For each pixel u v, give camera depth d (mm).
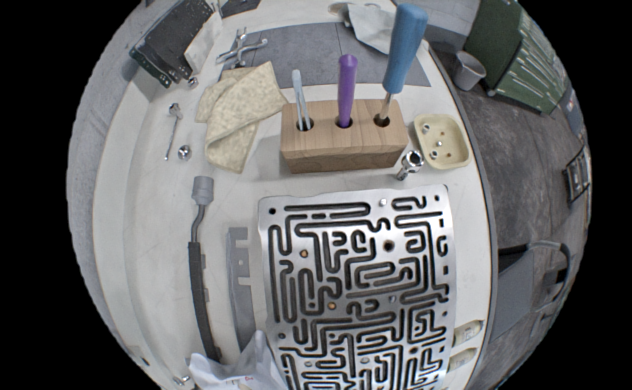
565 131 1499
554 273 741
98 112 154
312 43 354
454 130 287
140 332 177
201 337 189
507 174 1248
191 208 264
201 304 205
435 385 127
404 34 111
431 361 144
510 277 432
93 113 133
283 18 400
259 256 246
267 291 174
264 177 276
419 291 179
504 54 942
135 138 301
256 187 272
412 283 181
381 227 192
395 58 136
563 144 1393
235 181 275
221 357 194
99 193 181
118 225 236
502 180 1234
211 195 251
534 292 911
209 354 181
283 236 189
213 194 270
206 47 349
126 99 240
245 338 210
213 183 262
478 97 1466
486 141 1329
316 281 177
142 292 217
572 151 1382
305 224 199
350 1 431
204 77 343
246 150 285
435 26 1363
